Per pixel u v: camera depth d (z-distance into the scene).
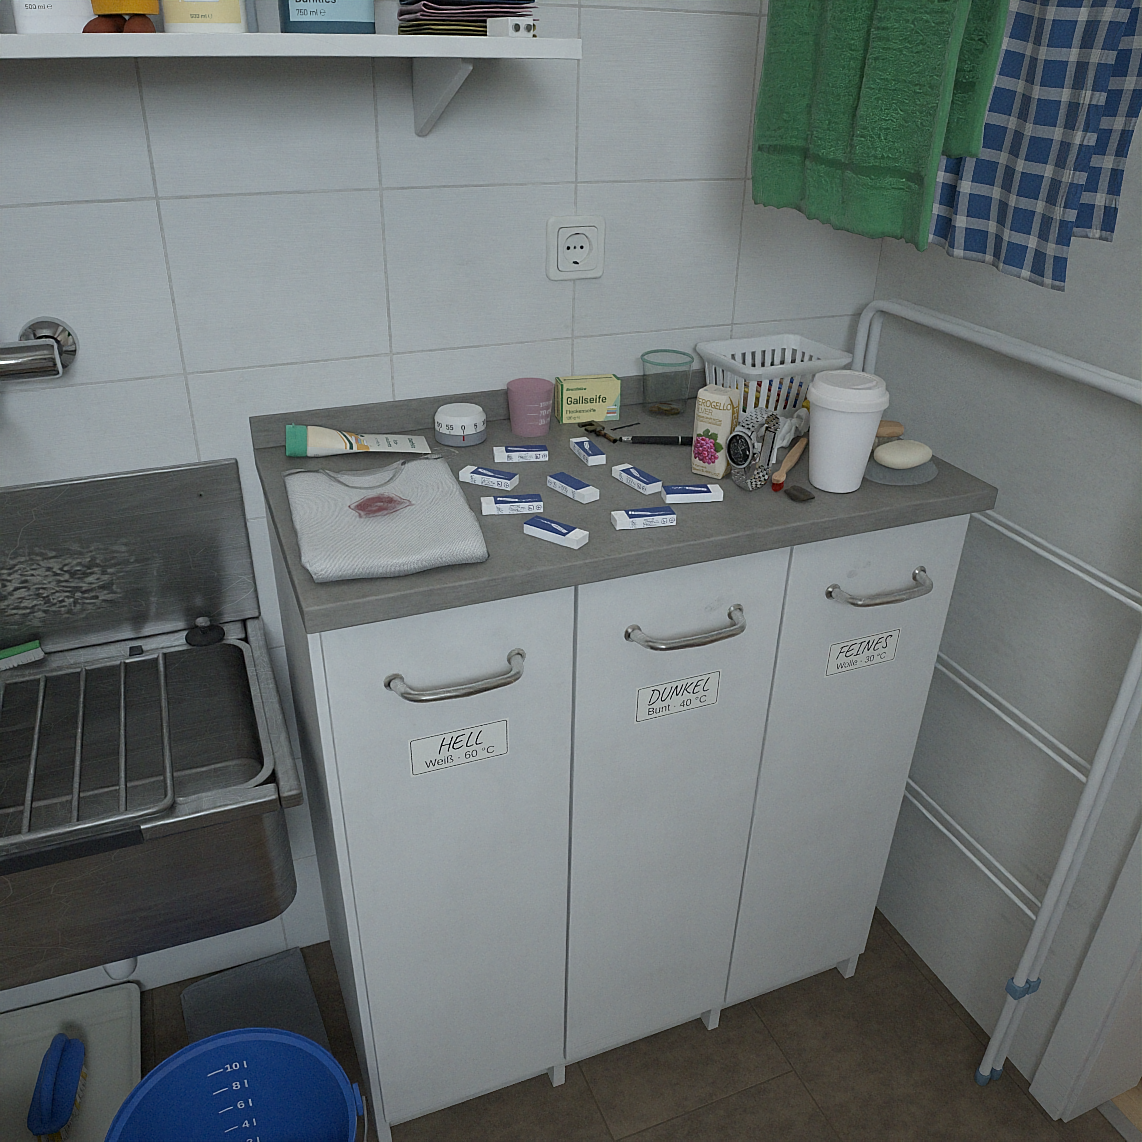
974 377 1.302
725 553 1.013
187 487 1.182
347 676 0.927
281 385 1.185
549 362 1.308
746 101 1.247
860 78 0.845
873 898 1.464
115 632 1.230
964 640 1.404
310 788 1.333
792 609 1.116
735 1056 1.451
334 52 0.825
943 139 0.766
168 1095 1.155
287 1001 1.507
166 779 0.988
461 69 0.917
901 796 1.370
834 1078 1.420
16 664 1.179
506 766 1.056
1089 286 1.109
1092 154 0.873
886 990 1.559
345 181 1.107
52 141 0.979
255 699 1.136
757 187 1.001
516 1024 1.270
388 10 1.043
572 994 1.286
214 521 1.215
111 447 1.140
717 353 1.307
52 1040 1.359
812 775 1.269
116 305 1.073
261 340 1.152
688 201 1.279
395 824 1.034
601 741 1.094
